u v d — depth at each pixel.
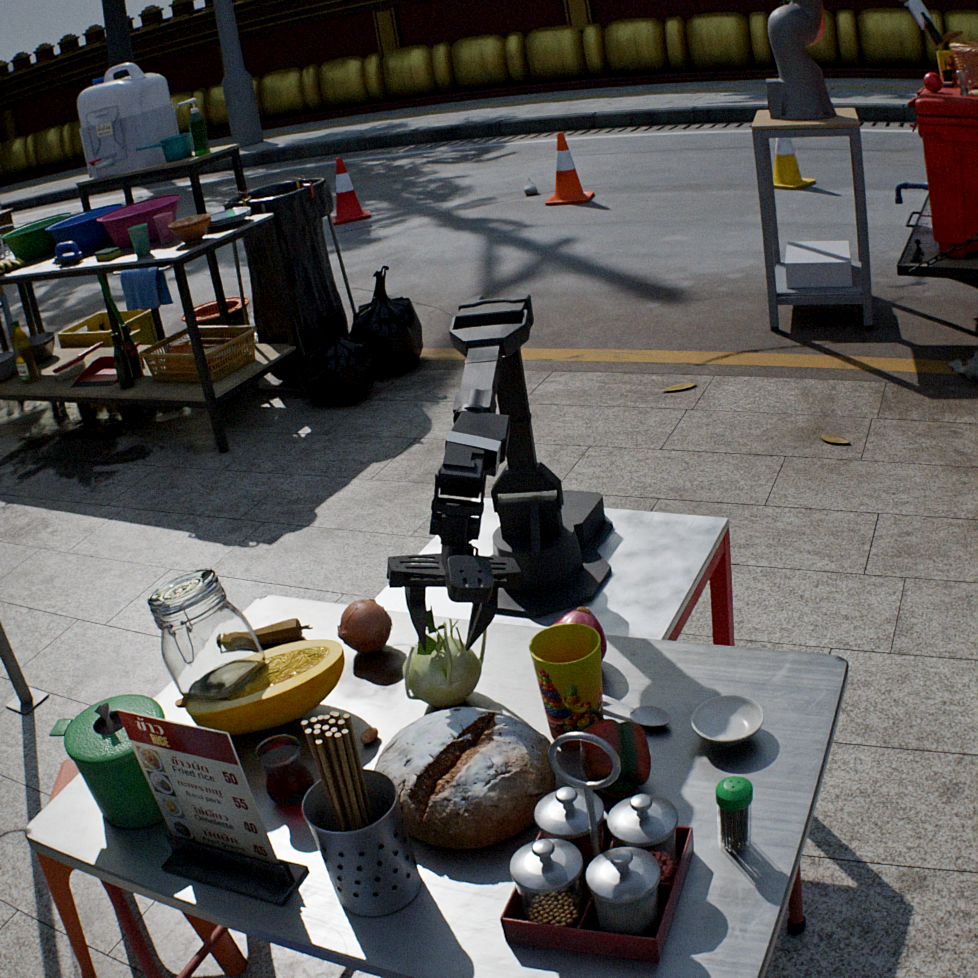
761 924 0.931
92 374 4.104
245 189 4.097
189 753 1.021
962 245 3.140
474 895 1.031
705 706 1.214
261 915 1.036
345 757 0.946
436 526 1.198
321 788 1.036
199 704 1.299
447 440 1.225
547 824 0.997
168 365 3.764
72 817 1.208
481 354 1.357
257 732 1.333
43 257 4.014
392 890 1.010
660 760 1.178
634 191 6.703
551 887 0.921
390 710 1.341
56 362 4.418
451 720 1.171
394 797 1.031
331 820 1.055
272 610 1.608
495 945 0.965
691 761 1.167
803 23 3.484
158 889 1.083
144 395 3.725
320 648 1.353
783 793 1.091
